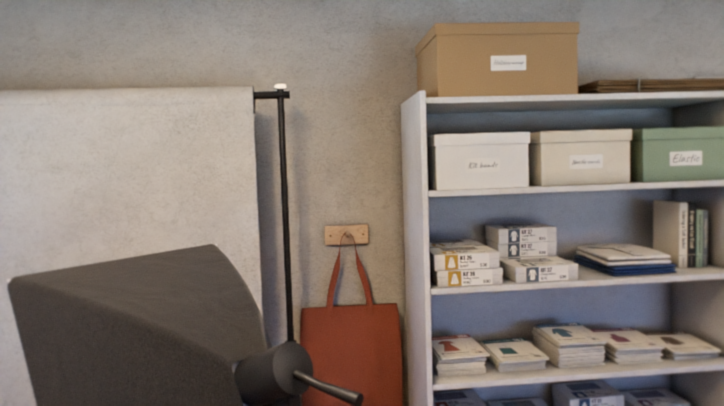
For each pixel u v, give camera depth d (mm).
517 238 1865
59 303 1007
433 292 1660
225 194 1726
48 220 1674
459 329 2039
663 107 2025
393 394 2009
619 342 1840
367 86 1984
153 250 1713
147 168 1698
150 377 962
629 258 1763
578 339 1794
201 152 1711
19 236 1669
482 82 1648
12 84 1871
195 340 986
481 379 1708
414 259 1804
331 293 1967
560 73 1669
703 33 2090
